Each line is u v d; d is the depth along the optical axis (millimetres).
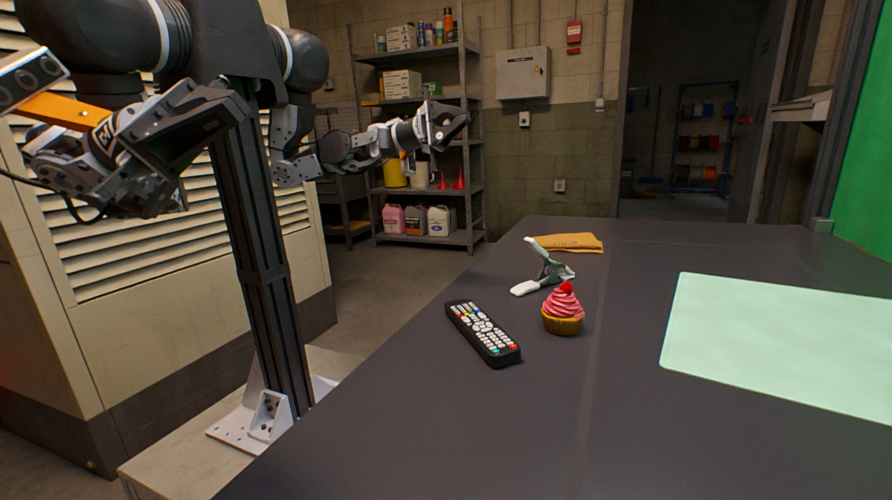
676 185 5569
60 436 1261
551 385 468
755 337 546
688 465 351
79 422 1162
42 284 1033
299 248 1874
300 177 783
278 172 790
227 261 1527
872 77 904
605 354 526
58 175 331
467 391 464
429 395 461
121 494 1169
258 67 590
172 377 1362
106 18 426
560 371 494
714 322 591
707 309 633
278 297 695
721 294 684
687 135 5335
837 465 344
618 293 713
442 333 601
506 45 3034
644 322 605
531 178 3276
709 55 4983
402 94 3078
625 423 403
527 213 3381
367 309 2335
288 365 737
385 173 3462
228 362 1562
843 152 983
